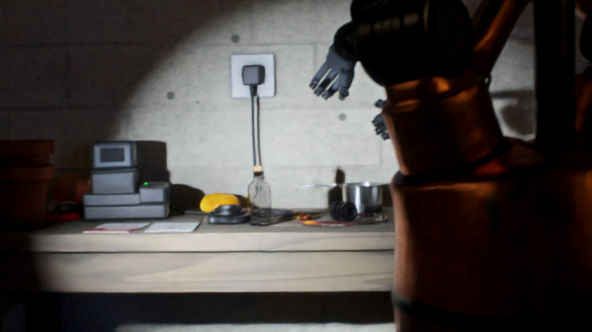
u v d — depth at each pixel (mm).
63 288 1885
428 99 1341
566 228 1254
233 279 1863
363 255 1844
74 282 1883
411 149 1367
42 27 2249
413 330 1391
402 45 1333
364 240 1824
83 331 2278
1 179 1906
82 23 2242
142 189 2039
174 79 2235
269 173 2231
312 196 2227
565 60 1392
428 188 1348
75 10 2242
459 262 1311
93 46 2243
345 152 2218
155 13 2230
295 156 2225
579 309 1250
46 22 2248
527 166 1288
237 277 1862
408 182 1379
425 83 1343
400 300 1418
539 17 1399
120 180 2053
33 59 2254
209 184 2241
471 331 1300
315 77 1933
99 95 2248
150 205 2042
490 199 1290
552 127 1396
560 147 1396
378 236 1822
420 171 1369
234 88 2215
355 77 2208
